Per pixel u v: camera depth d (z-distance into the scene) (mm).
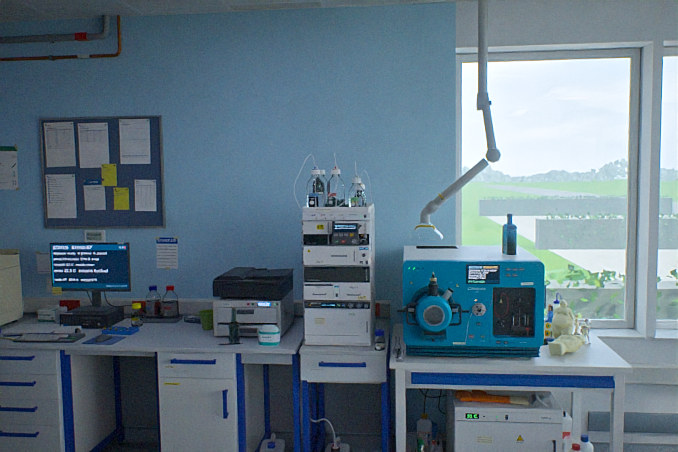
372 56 3818
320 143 3897
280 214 3962
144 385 4102
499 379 3041
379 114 3842
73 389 3605
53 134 4069
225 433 3358
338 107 3866
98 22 3987
